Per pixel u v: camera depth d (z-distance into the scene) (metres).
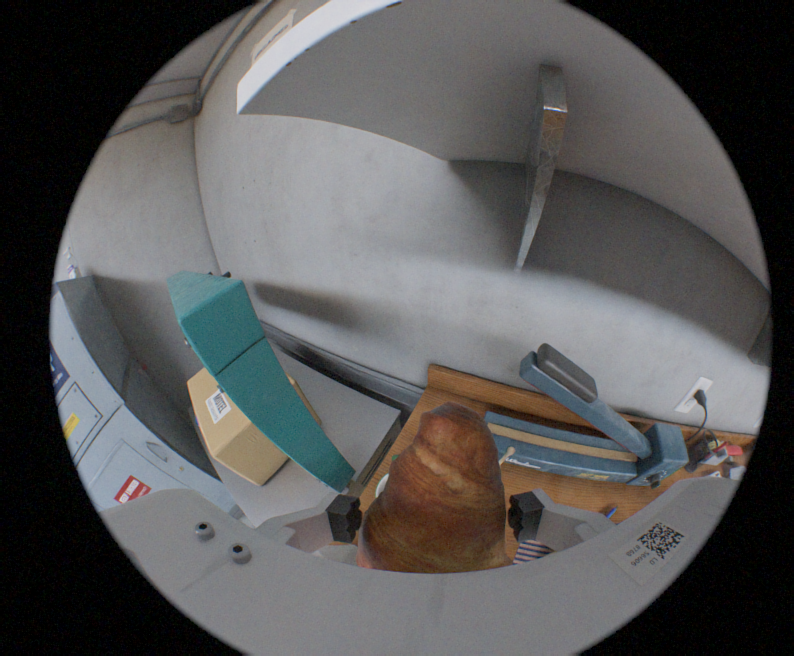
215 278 0.168
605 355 0.280
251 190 0.448
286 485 0.362
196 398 0.333
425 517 0.056
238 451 0.287
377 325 0.511
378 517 0.067
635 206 0.145
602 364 0.291
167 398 0.667
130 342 0.435
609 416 0.200
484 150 0.162
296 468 0.403
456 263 0.337
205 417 0.297
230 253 0.732
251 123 0.298
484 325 0.377
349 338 0.598
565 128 0.065
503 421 0.352
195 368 0.865
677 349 0.180
